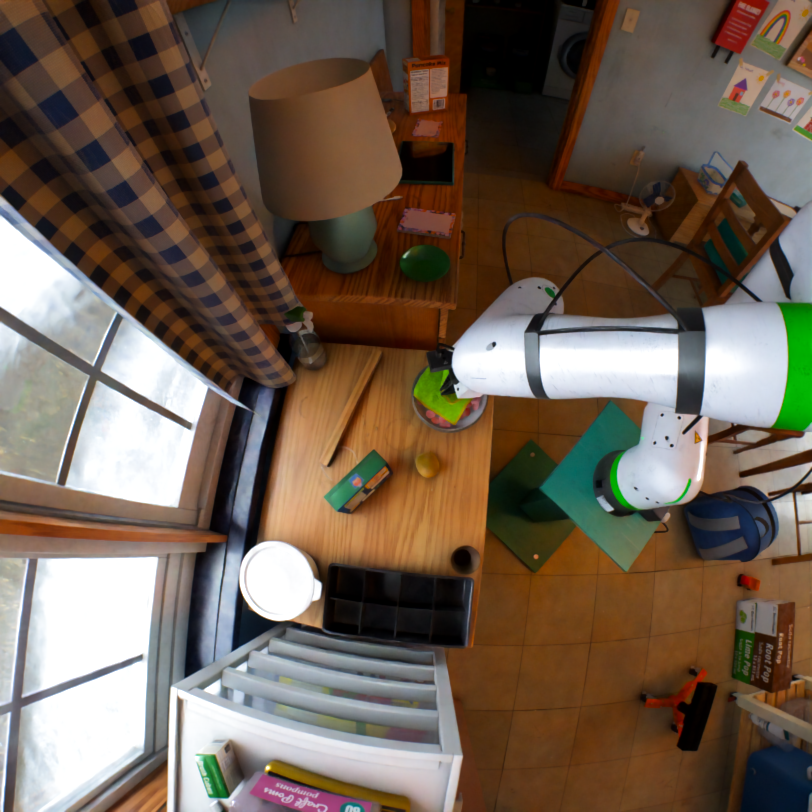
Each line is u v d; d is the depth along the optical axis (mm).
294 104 358
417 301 727
